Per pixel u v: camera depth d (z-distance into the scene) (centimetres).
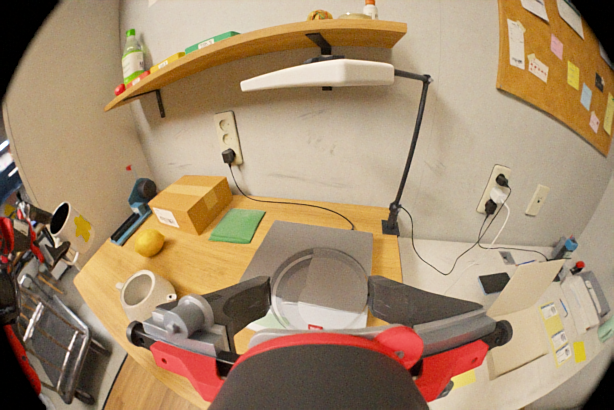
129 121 52.8
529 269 24.8
